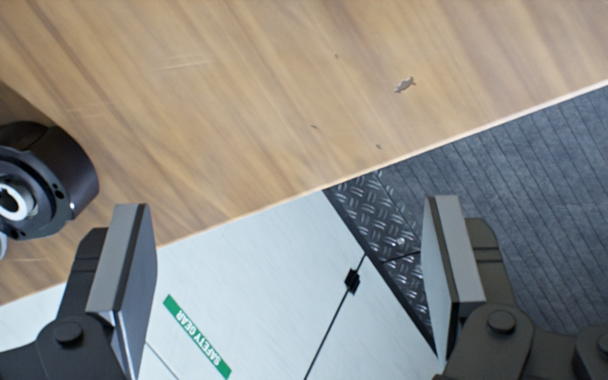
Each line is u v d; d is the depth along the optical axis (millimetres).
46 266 567
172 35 419
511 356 147
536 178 1430
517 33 356
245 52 410
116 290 164
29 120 490
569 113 1339
